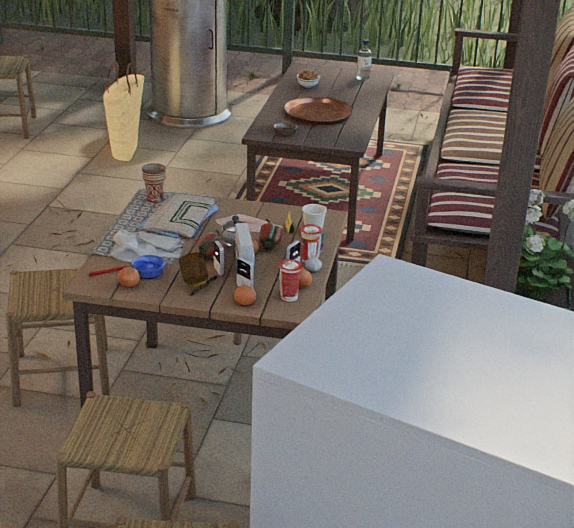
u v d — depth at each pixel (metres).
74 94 6.392
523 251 3.670
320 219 3.445
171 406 3.121
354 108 5.056
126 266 3.261
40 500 3.278
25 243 4.728
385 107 5.578
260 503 2.488
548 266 3.797
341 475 2.312
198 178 5.395
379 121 5.622
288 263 3.097
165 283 3.190
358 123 4.888
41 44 7.209
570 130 4.077
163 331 4.136
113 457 2.912
